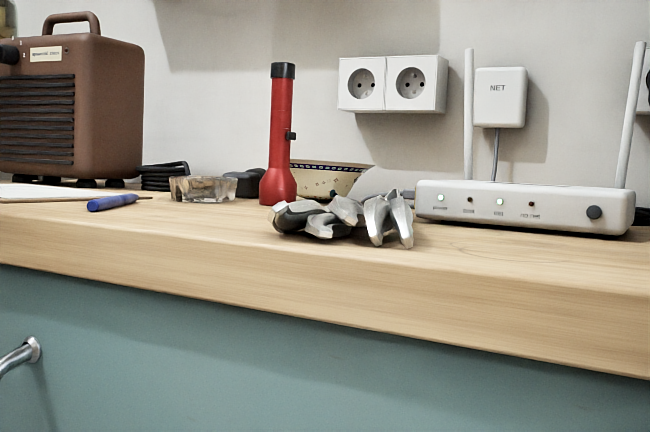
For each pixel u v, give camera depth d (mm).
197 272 398
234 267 384
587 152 734
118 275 430
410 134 833
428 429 347
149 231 416
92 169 828
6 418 517
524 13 759
